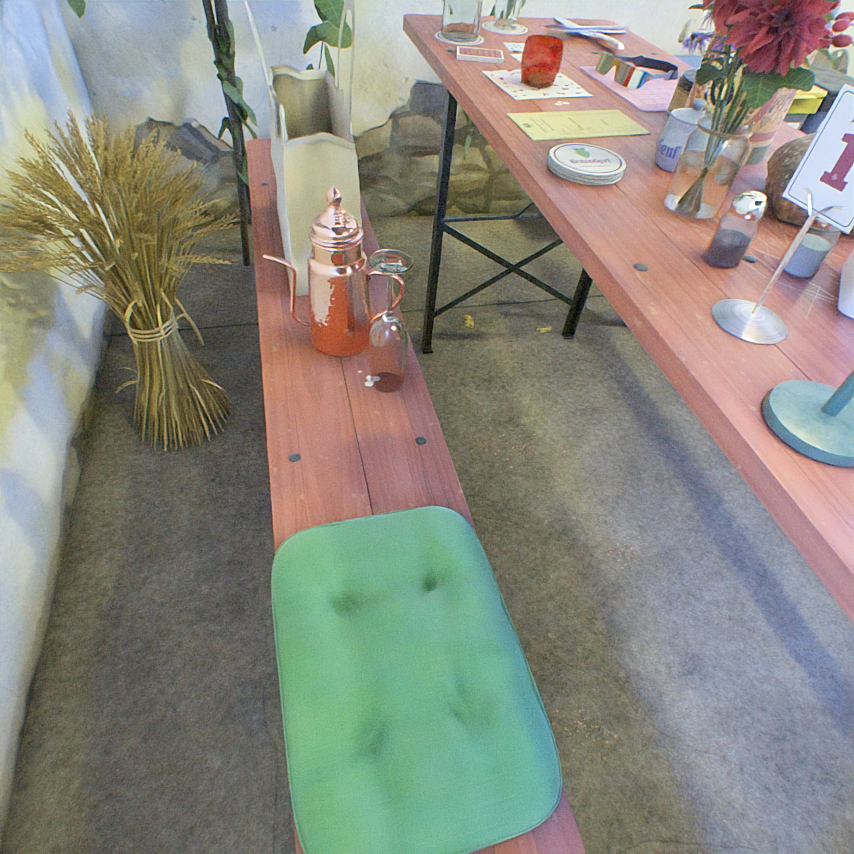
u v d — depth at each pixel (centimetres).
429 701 55.6
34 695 99.0
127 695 100.1
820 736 103.8
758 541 131.9
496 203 229.1
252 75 177.5
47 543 111.3
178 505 127.2
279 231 118.3
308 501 73.4
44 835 86.1
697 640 114.5
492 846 50.2
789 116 185.3
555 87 103.5
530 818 50.1
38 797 89.3
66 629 107.1
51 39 146.5
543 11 182.7
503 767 52.1
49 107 139.8
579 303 171.5
